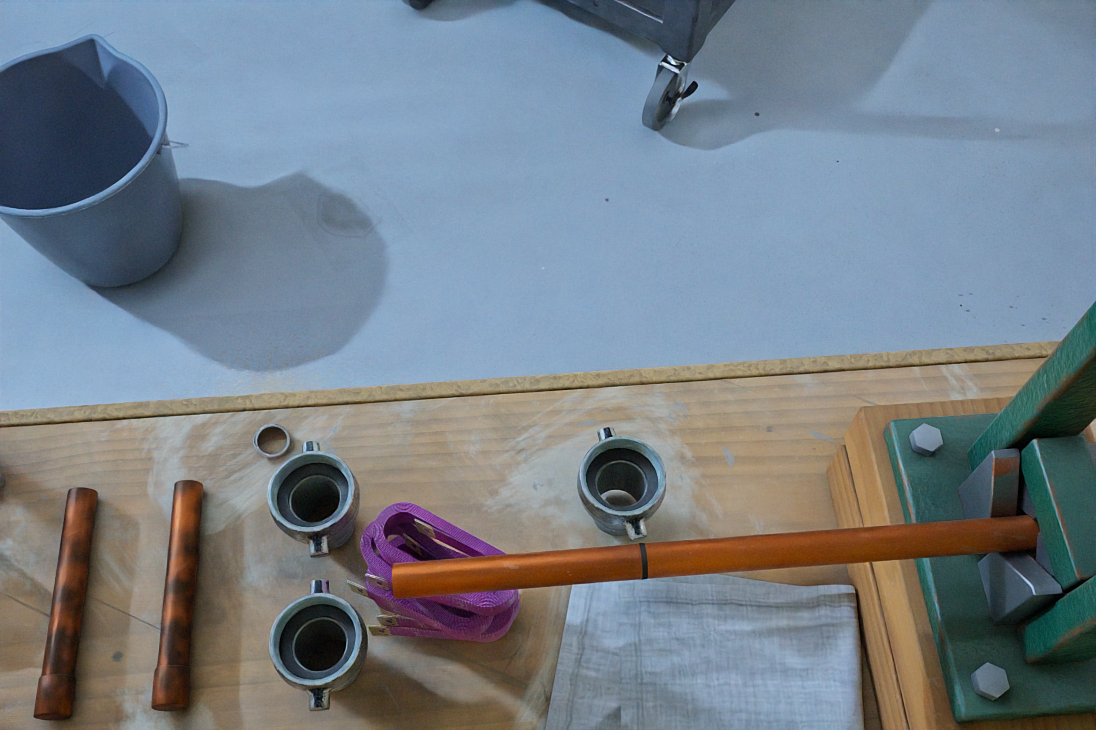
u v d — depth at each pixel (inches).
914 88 76.51
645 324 67.20
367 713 22.53
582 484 22.56
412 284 68.44
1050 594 18.30
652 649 23.01
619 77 76.76
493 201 71.55
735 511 24.70
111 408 25.81
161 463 25.14
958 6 80.33
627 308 67.73
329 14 79.43
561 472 25.12
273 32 78.54
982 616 20.01
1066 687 19.41
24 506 24.62
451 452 25.33
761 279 68.83
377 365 65.68
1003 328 67.27
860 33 78.96
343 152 73.39
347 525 22.72
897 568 21.07
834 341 66.73
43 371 65.31
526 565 18.95
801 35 78.82
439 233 70.31
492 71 76.93
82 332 66.60
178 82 76.21
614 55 77.75
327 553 22.34
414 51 77.78
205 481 24.94
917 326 67.29
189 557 23.51
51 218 58.69
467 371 65.54
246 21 79.03
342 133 74.16
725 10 71.23
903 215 71.29
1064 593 20.16
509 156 73.34
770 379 26.31
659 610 23.40
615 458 23.29
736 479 25.07
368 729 22.38
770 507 24.75
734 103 75.71
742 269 69.18
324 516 24.56
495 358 65.98
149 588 23.74
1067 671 19.55
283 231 70.28
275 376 65.27
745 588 23.74
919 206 71.64
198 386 64.91
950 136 74.47
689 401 26.01
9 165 65.16
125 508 24.61
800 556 19.10
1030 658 19.35
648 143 73.97
